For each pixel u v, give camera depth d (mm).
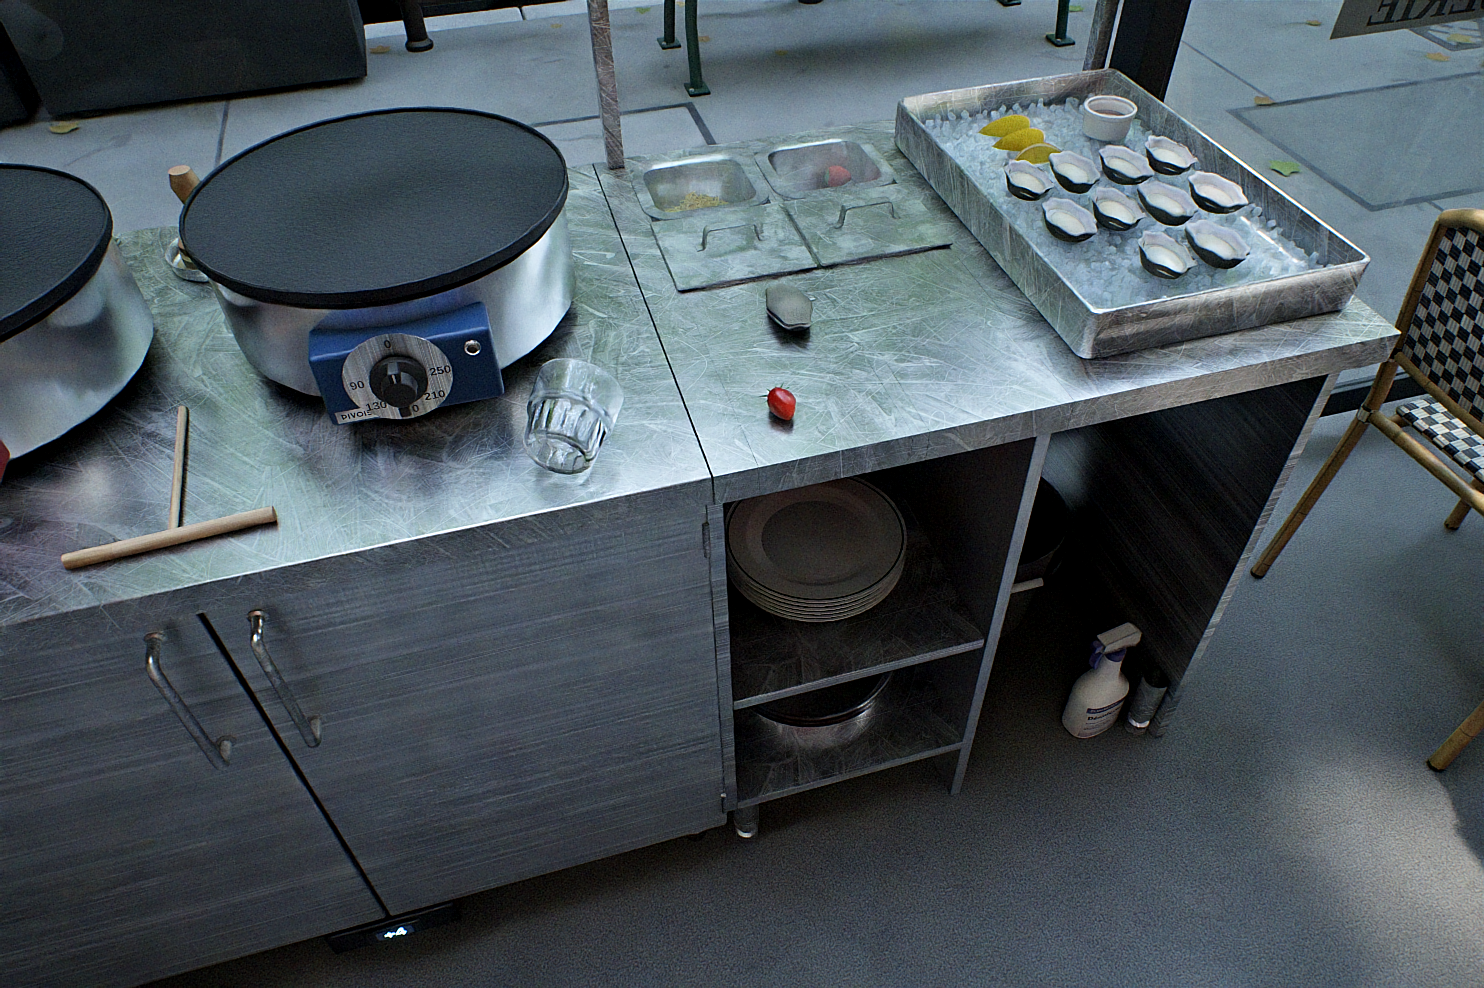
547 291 1097
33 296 961
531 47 4094
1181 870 1642
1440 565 2089
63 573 925
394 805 1270
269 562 931
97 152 3498
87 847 1160
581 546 1053
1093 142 1474
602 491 990
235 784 1157
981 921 1589
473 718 1196
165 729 1065
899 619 1468
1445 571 2078
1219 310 1123
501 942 1578
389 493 992
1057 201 1245
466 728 1206
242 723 1091
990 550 1362
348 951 1571
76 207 1081
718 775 1439
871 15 4281
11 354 954
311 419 1073
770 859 1666
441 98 3764
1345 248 1171
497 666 1145
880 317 1188
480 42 4139
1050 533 1918
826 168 1519
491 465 1019
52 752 1041
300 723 1054
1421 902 1599
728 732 1411
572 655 1169
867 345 1150
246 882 1294
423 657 1100
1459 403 1563
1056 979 1526
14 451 995
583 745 1296
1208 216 1322
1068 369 1113
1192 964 1538
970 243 1300
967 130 1507
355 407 1005
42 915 1222
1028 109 1525
